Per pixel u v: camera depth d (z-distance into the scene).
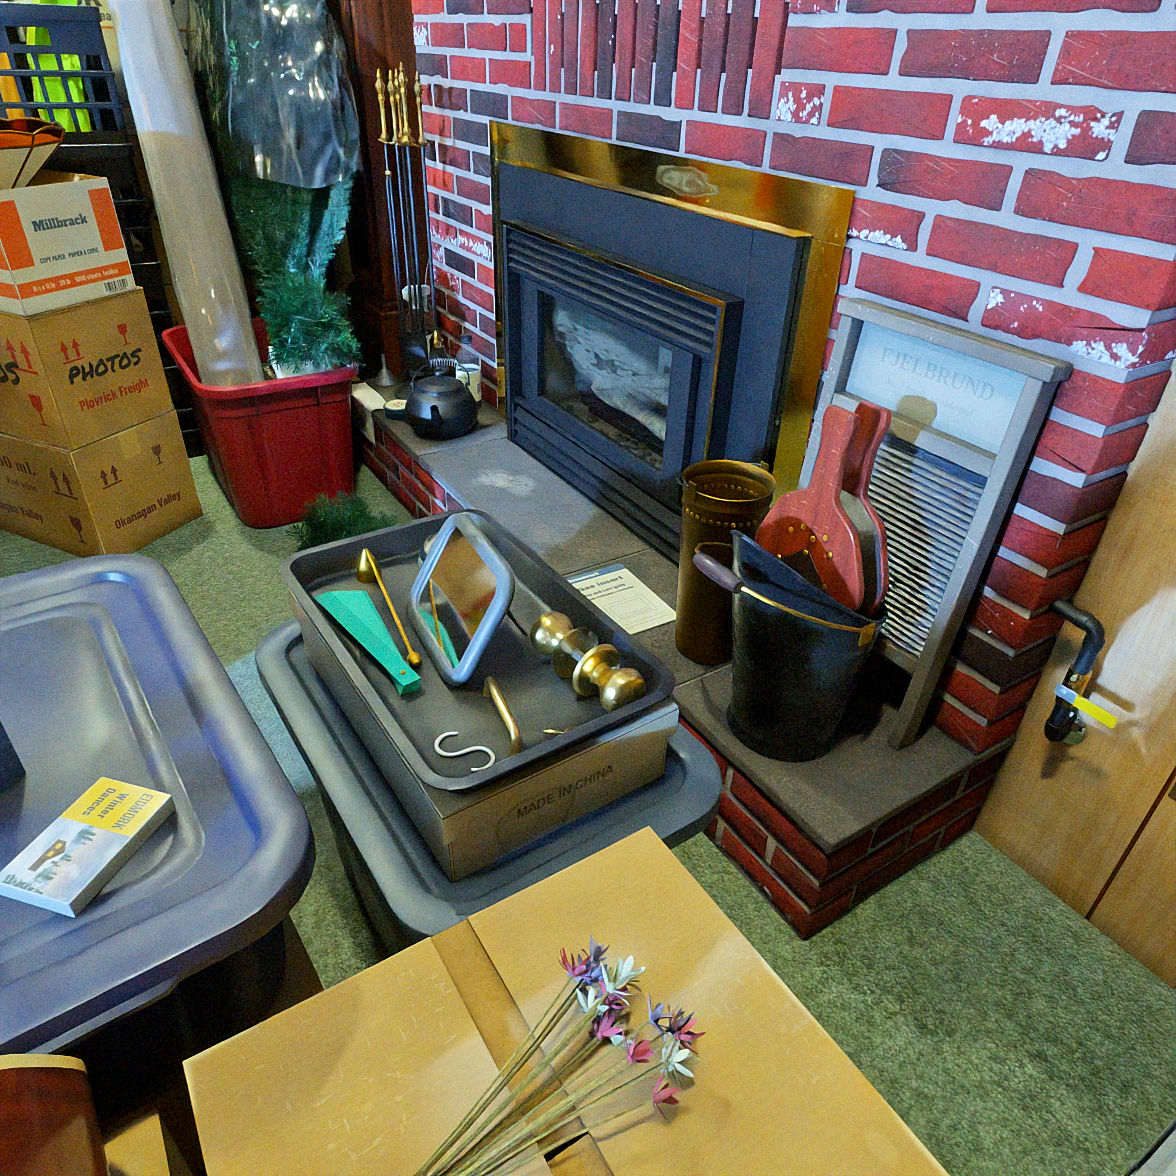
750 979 0.667
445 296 2.461
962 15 0.978
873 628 1.085
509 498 1.922
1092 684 1.183
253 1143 0.556
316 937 1.227
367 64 2.266
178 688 0.819
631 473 1.756
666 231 1.494
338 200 2.208
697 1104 0.587
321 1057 0.605
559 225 1.785
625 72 1.503
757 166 1.305
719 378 1.431
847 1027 1.143
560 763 0.839
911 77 1.053
